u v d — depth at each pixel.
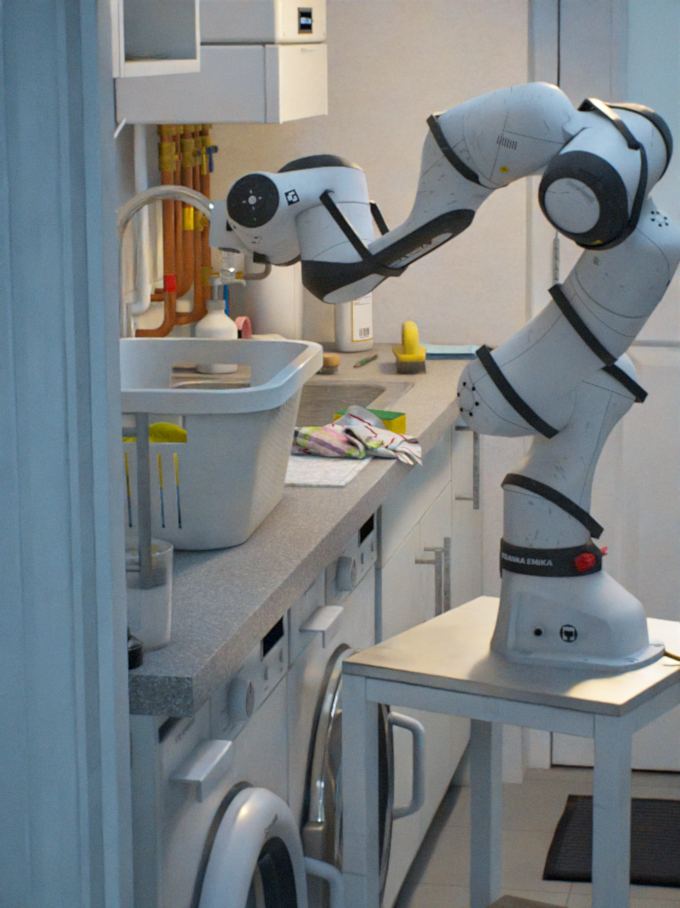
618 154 2.595
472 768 3.199
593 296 2.693
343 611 2.970
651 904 3.977
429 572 3.856
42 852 1.534
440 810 4.465
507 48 4.359
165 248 4.057
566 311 2.717
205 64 3.921
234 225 2.837
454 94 4.395
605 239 2.610
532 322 2.791
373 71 4.418
